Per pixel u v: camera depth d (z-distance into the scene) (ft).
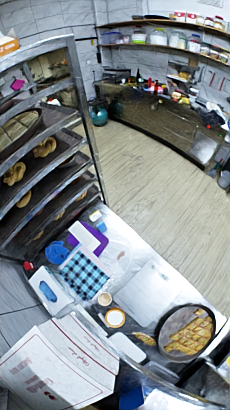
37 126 1.225
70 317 0.712
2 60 0.277
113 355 0.631
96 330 0.783
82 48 3.493
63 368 0.359
